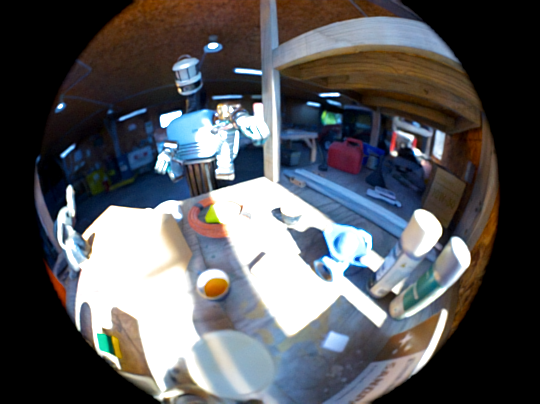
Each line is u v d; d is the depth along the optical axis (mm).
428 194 370
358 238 219
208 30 778
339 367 84
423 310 97
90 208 2028
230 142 509
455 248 56
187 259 300
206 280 240
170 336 131
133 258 146
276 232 410
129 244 166
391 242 320
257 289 257
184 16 393
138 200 2483
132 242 172
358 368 66
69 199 141
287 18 679
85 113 856
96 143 2513
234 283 268
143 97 2325
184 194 2686
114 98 1358
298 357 123
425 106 434
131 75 1009
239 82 3431
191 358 74
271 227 430
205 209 516
